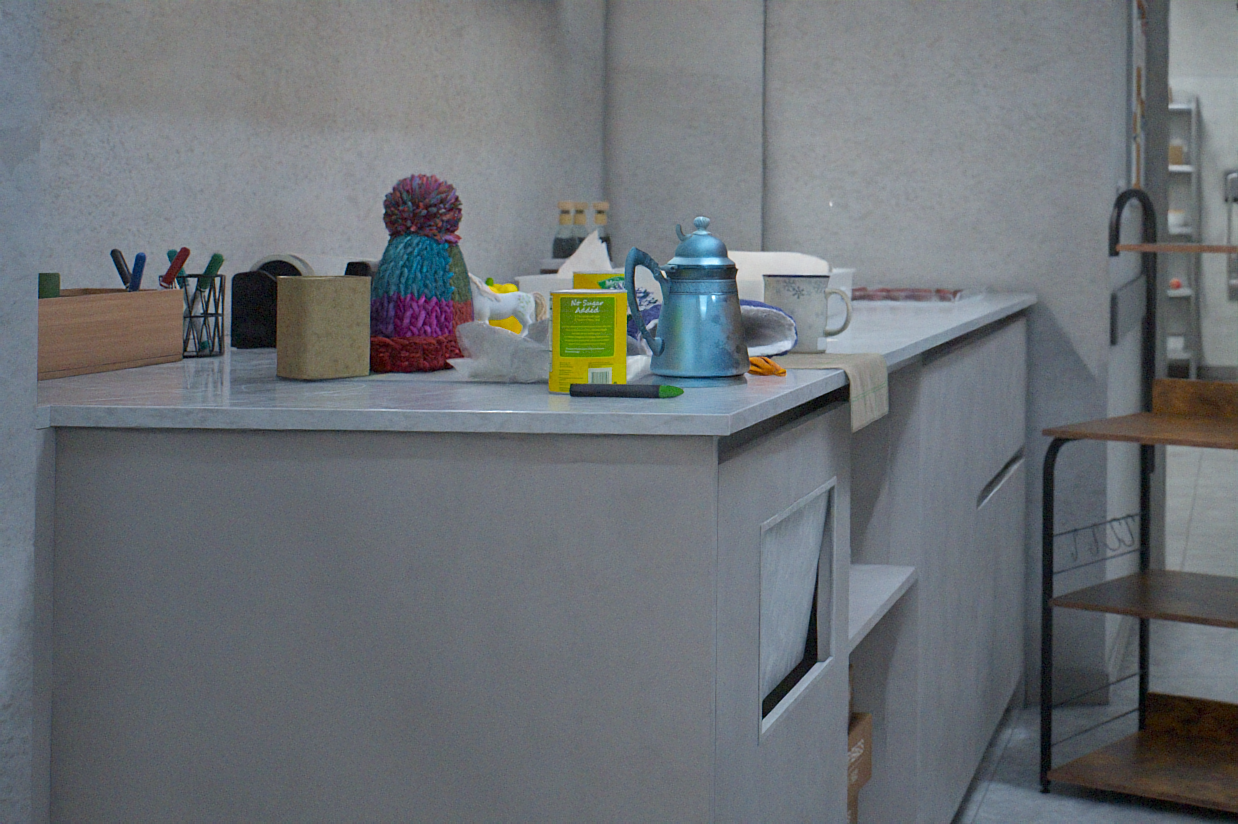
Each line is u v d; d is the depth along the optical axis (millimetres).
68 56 2467
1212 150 13183
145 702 1843
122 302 2237
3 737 1765
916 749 3005
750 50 4534
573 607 1826
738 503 1915
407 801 1831
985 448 3763
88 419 1836
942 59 4534
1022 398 4393
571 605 1826
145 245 2643
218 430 1843
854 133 4541
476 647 1830
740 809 1932
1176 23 13209
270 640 1838
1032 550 4512
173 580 1843
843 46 4544
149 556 1844
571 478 1827
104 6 2544
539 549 1828
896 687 3008
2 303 1759
